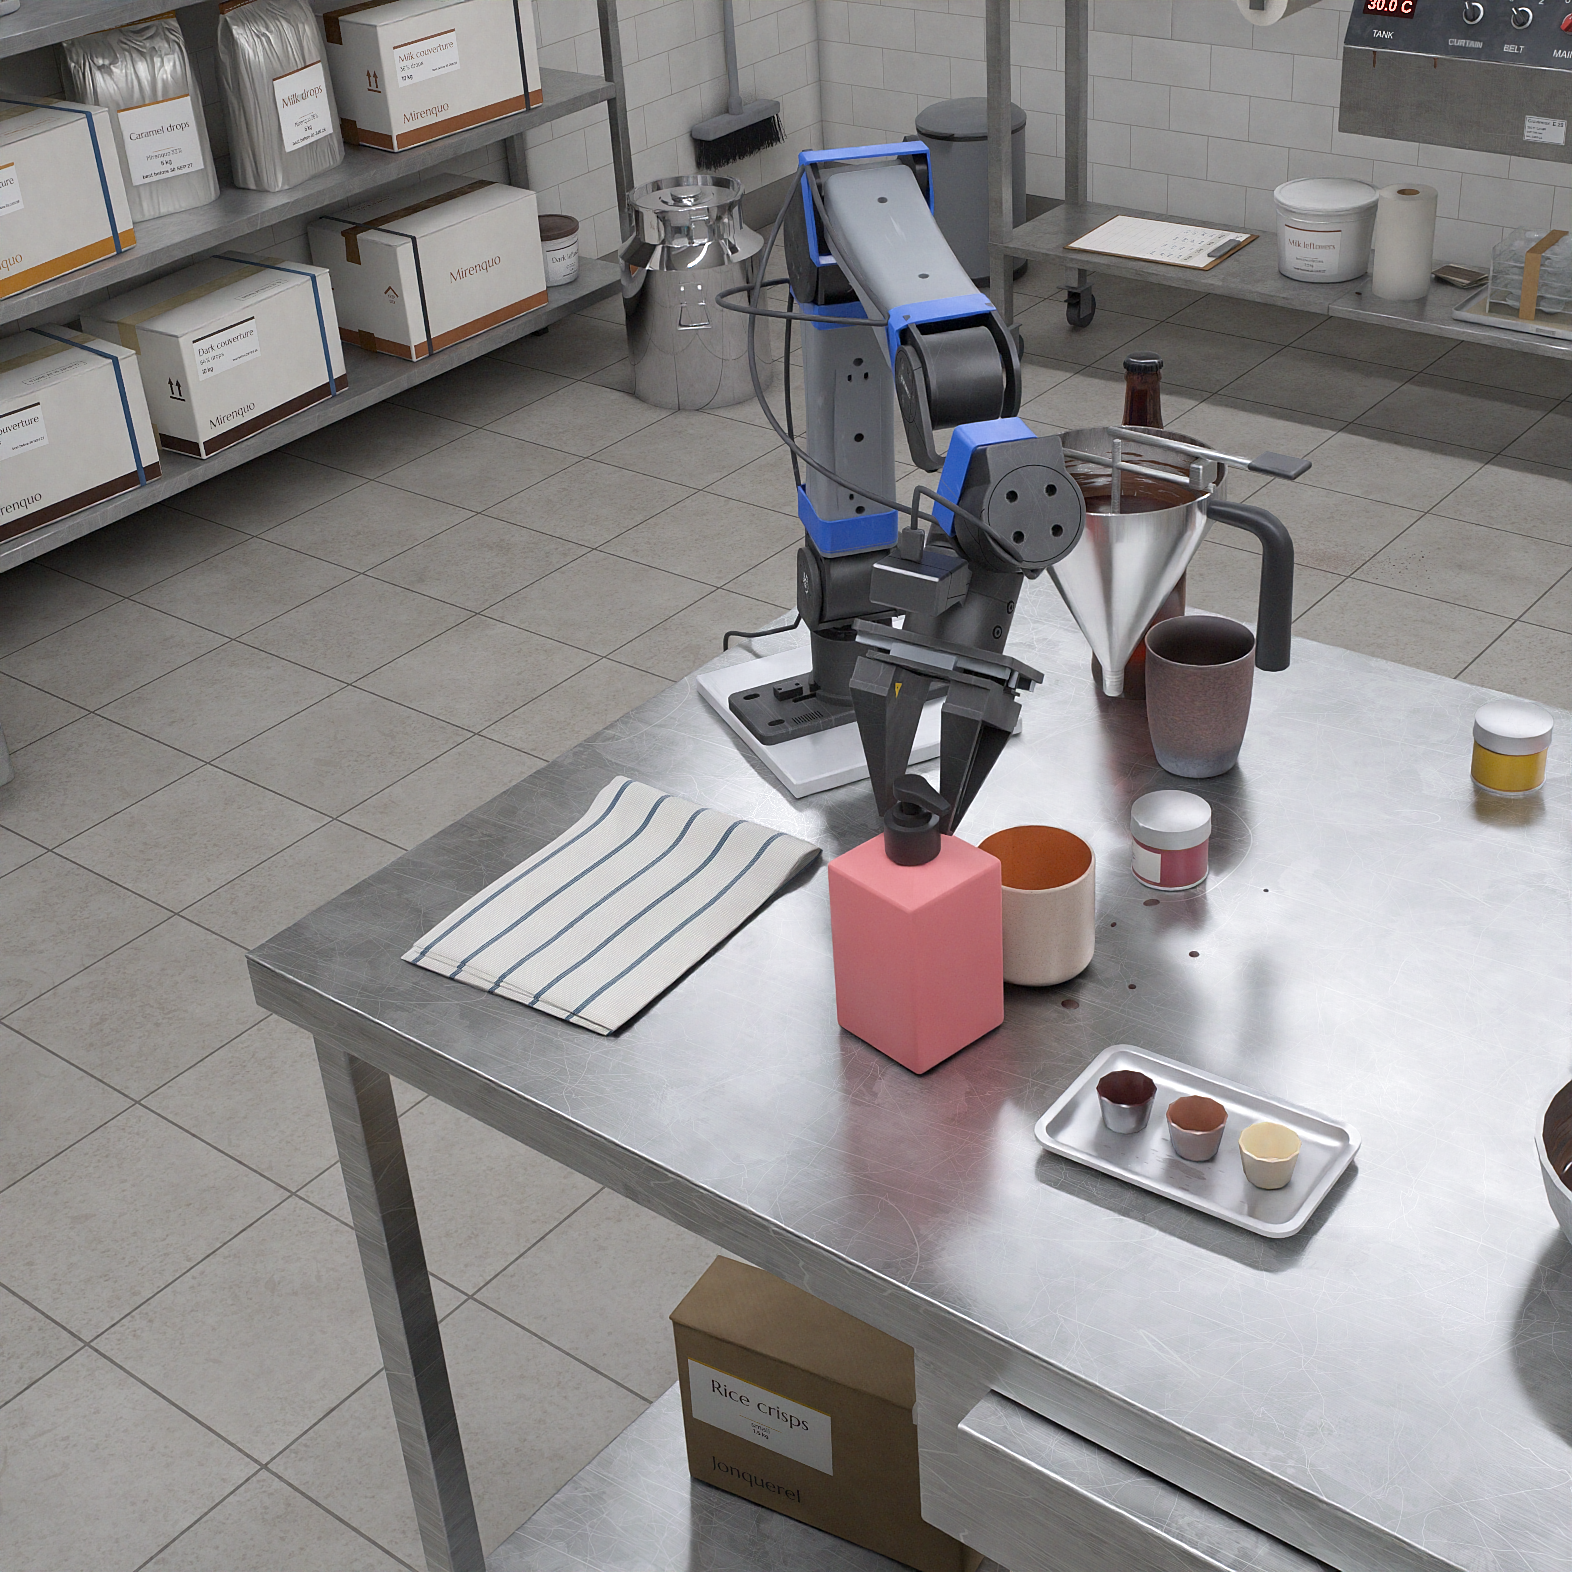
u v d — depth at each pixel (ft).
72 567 14.037
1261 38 16.174
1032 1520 4.266
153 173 13.270
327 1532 7.527
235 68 13.356
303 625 13.163
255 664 12.790
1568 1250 4.130
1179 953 4.969
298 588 13.581
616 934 5.136
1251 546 13.235
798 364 16.129
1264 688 5.921
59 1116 9.475
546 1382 8.031
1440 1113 4.469
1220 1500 3.858
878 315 4.604
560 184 16.829
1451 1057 4.612
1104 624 5.239
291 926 5.280
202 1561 7.458
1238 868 5.231
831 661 5.778
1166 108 16.900
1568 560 12.830
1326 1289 4.087
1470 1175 4.314
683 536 13.847
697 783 5.702
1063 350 16.029
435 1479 6.087
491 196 15.128
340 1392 8.054
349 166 14.052
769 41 18.182
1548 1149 4.149
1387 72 12.752
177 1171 9.128
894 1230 4.289
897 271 4.611
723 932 5.125
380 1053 5.002
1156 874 5.159
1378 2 12.709
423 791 11.503
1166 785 5.553
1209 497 5.006
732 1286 6.518
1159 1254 4.189
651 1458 6.850
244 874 10.956
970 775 4.545
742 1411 6.475
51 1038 9.938
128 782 11.770
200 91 14.168
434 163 14.310
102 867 11.091
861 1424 6.230
